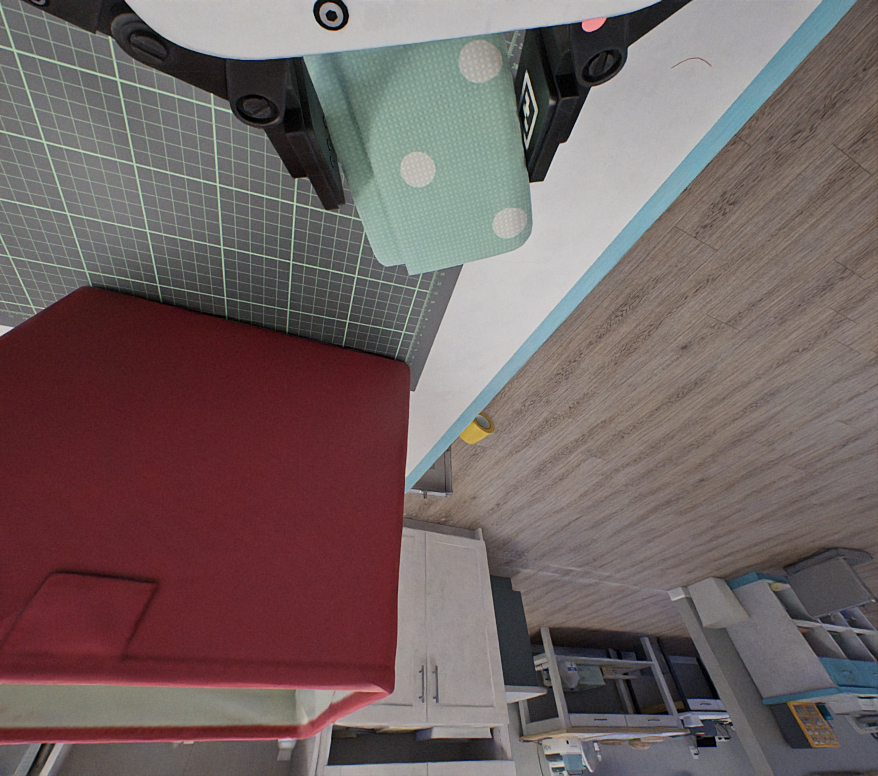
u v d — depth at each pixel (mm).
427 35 73
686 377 1645
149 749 1510
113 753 1467
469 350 398
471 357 404
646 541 2769
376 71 116
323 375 338
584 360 1557
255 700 357
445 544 2312
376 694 206
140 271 322
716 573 3263
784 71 249
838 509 2538
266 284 335
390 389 356
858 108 996
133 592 179
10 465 203
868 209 1178
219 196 285
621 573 3181
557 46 103
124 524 201
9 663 151
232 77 90
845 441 2012
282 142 117
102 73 234
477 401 451
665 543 2805
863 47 912
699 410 1797
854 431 1955
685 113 262
